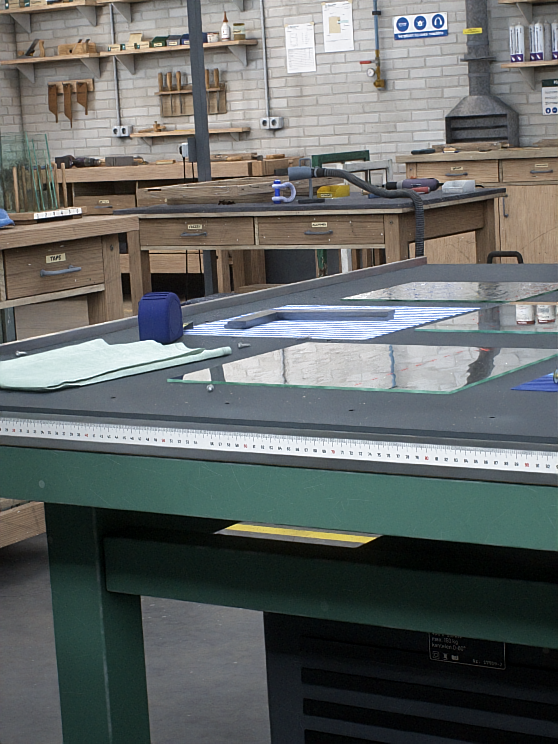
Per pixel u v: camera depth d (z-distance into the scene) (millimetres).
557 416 1607
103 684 2098
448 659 2008
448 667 2010
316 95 10753
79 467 1813
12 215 4468
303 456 1652
